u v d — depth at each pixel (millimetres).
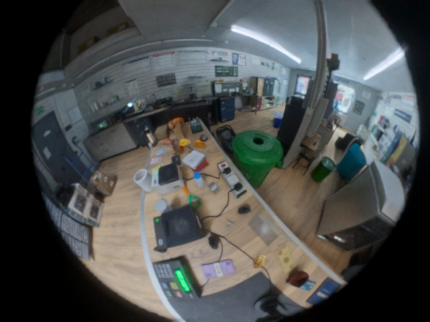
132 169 1299
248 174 902
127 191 887
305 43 1050
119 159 1457
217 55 2250
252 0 400
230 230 271
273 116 3370
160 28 720
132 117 1518
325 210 537
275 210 824
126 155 1614
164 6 339
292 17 503
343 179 788
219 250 194
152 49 1302
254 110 3680
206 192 440
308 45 1074
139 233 446
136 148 1855
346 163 806
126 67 1195
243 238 236
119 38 452
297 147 1050
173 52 1664
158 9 346
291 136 1403
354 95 1577
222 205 378
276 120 2642
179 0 327
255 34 1258
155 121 2242
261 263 125
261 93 3383
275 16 602
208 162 631
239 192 400
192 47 1820
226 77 2763
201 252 181
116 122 1368
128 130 1569
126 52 877
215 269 116
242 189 412
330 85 758
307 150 1083
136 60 1267
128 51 888
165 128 943
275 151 792
